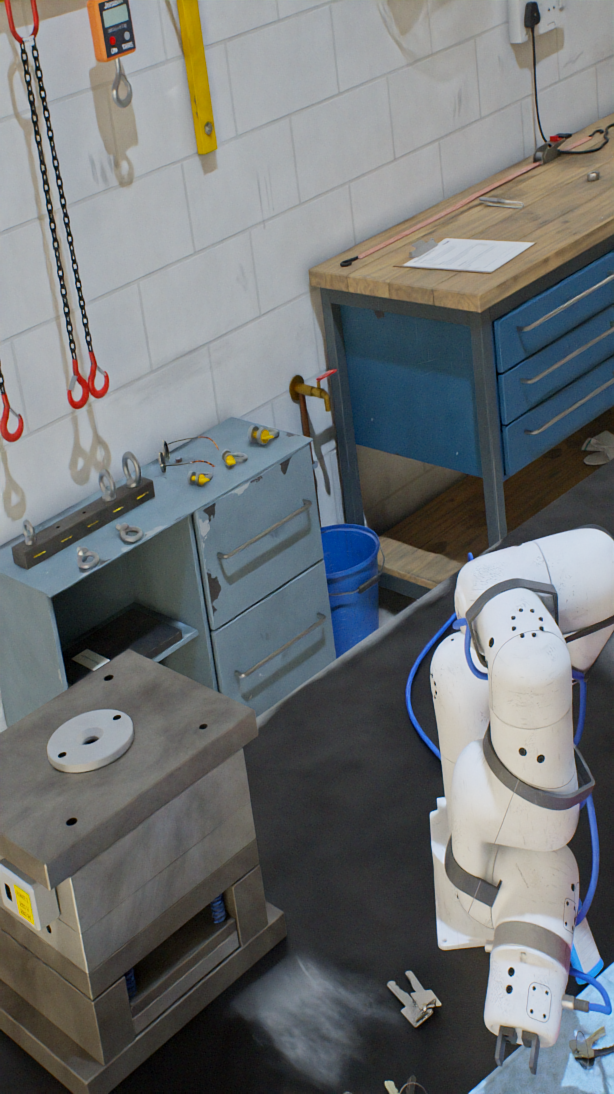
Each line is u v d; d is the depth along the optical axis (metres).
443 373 4.055
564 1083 1.520
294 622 3.963
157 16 3.803
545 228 4.158
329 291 4.243
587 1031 1.572
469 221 4.357
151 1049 1.660
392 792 1.987
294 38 4.125
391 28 4.374
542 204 4.361
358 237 4.407
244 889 1.724
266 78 4.077
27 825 1.582
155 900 1.631
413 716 2.117
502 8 4.691
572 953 1.625
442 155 4.603
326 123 4.253
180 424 4.045
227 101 3.996
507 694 1.391
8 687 3.718
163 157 3.877
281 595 3.915
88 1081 1.605
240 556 3.793
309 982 1.711
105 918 1.586
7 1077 1.677
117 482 3.902
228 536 3.755
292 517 3.849
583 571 1.458
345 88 4.283
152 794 1.605
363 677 2.245
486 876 1.508
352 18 4.262
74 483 3.833
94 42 3.574
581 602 1.460
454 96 4.601
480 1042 1.590
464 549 4.424
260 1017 1.679
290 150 4.174
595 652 1.572
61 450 3.791
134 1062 1.645
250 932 1.741
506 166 4.817
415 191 4.545
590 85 5.049
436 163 4.590
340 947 1.751
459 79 4.605
